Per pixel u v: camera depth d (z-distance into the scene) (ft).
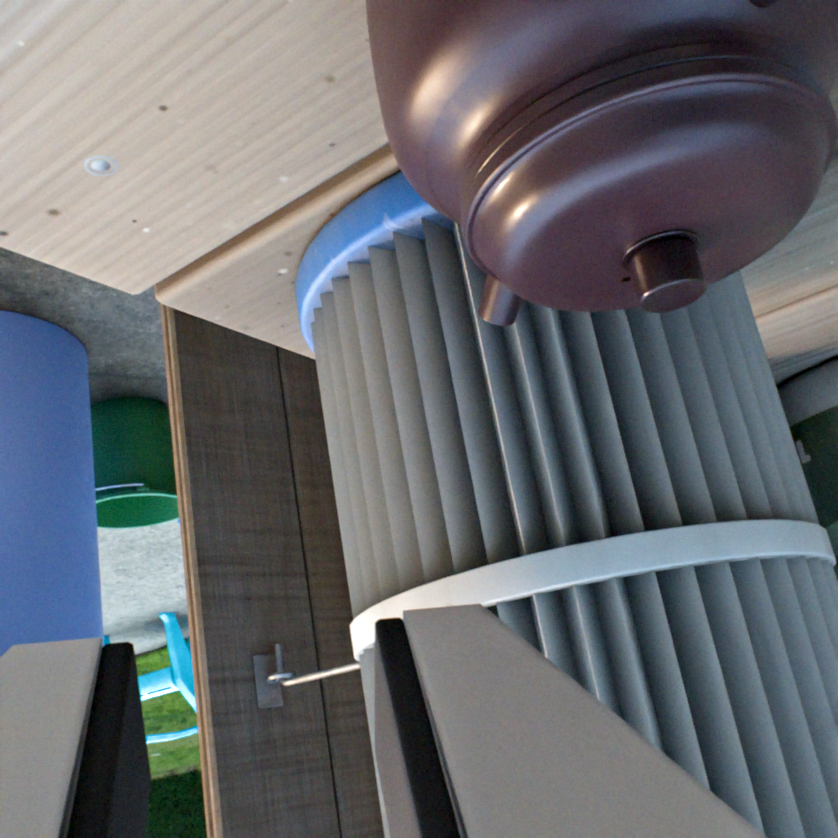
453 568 0.721
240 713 2.392
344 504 0.823
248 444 2.705
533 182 0.473
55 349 6.185
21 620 5.372
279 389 2.850
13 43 0.597
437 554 0.719
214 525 2.539
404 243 0.787
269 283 0.923
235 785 2.316
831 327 1.285
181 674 15.281
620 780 0.169
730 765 0.624
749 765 0.640
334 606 2.693
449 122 0.505
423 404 0.765
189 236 0.828
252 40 0.628
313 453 2.844
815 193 0.512
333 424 0.847
